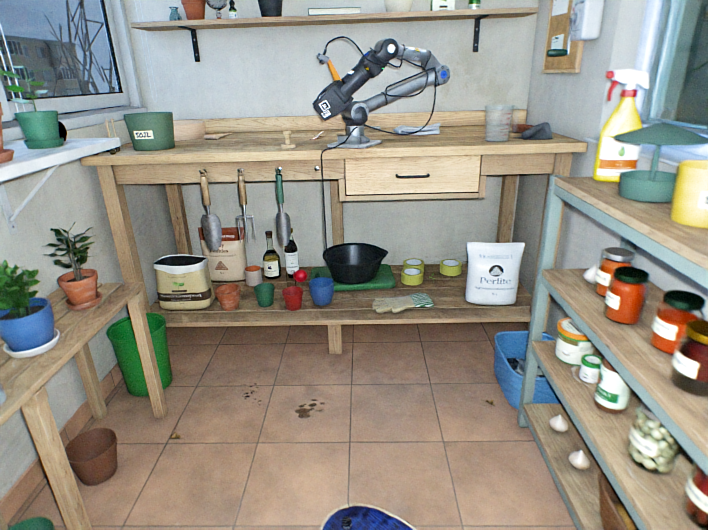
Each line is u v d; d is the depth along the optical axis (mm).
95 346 1688
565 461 1263
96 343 1695
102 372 1729
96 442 1432
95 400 1601
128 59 2055
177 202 2262
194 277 1942
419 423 1561
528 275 2151
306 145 1697
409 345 2010
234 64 2090
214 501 1297
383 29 2021
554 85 1820
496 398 1667
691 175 788
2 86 1315
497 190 2282
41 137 1120
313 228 2380
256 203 2336
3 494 1250
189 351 2020
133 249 1802
